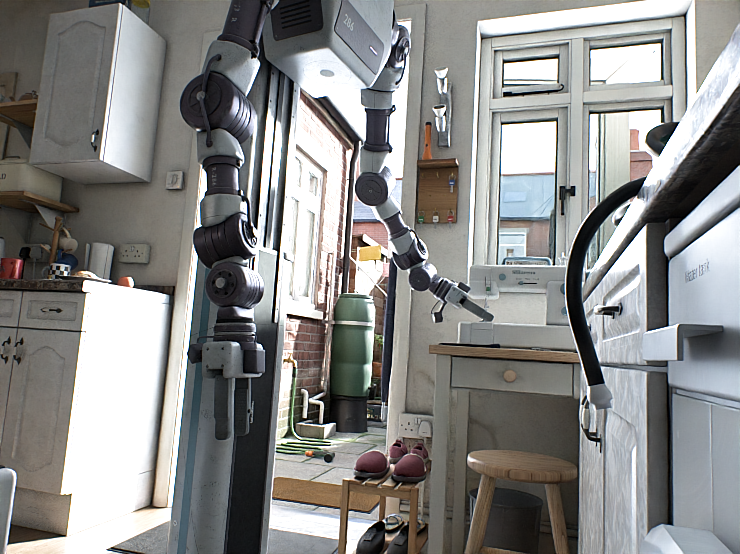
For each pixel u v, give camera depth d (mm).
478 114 2307
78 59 2427
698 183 430
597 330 976
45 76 2473
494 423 1995
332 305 5192
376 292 7285
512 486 1947
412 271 1549
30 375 2031
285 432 4282
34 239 2781
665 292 522
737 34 278
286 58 1064
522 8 2182
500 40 2322
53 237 2527
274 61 1078
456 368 1532
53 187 2597
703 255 388
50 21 2512
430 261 2150
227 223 837
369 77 1146
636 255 583
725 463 343
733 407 338
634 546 571
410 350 2125
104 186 2693
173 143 2604
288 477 3001
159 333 2392
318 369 4902
